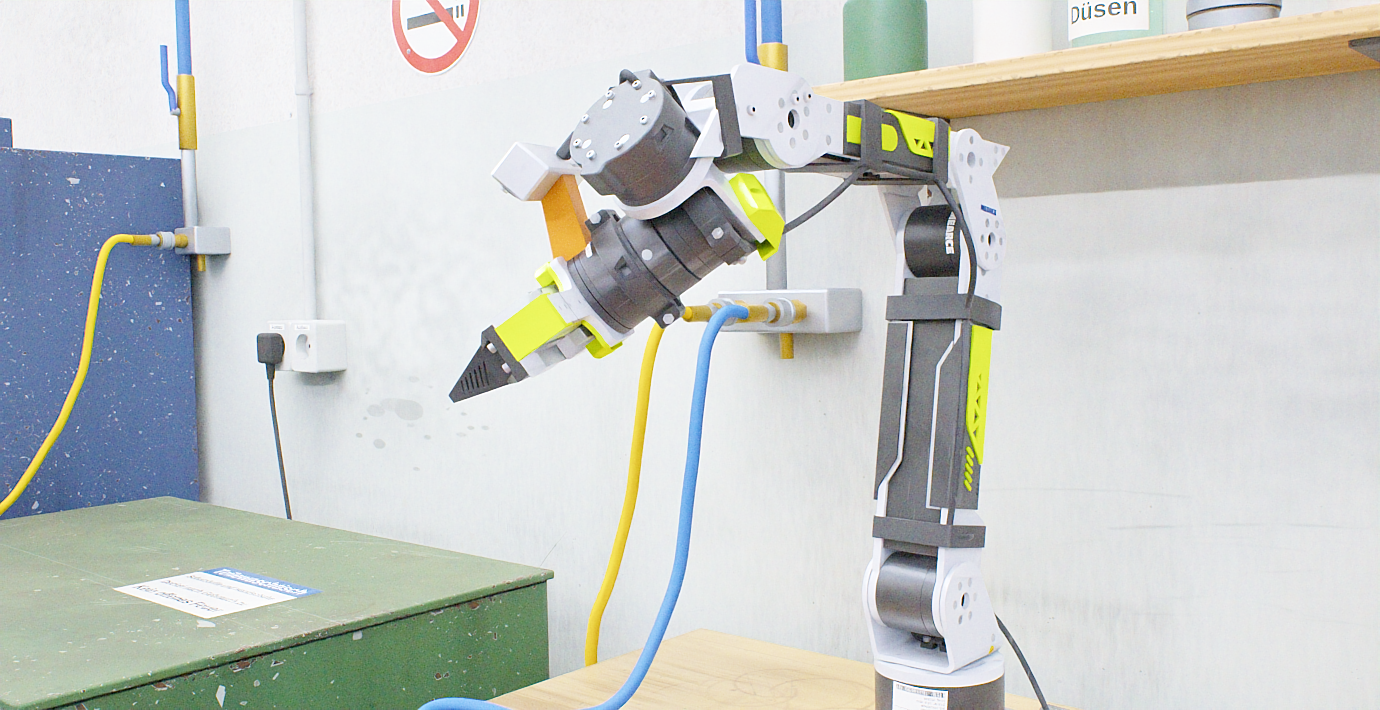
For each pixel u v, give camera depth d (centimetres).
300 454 195.1
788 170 82.7
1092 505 111.3
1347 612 98.0
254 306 201.9
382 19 175.9
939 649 91.9
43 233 191.0
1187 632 106.3
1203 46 86.7
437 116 169.0
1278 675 101.6
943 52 118.7
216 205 208.2
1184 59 88.6
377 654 122.0
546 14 154.1
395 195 175.9
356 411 184.6
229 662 110.8
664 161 66.0
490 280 163.4
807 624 132.5
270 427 200.5
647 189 66.7
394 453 179.0
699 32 138.3
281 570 141.9
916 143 83.0
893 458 90.7
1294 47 84.8
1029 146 113.5
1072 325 111.7
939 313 89.2
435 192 170.0
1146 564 108.3
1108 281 109.3
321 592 131.0
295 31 185.9
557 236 72.5
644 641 148.3
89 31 235.6
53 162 192.0
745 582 137.7
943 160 84.5
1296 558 100.3
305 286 187.5
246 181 201.6
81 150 240.3
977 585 89.7
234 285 205.6
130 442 201.4
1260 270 101.1
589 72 149.7
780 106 71.8
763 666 122.3
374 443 182.1
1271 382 100.9
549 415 157.2
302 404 194.0
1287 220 99.5
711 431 139.9
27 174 189.1
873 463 126.1
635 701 112.9
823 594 130.9
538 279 72.4
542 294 64.8
